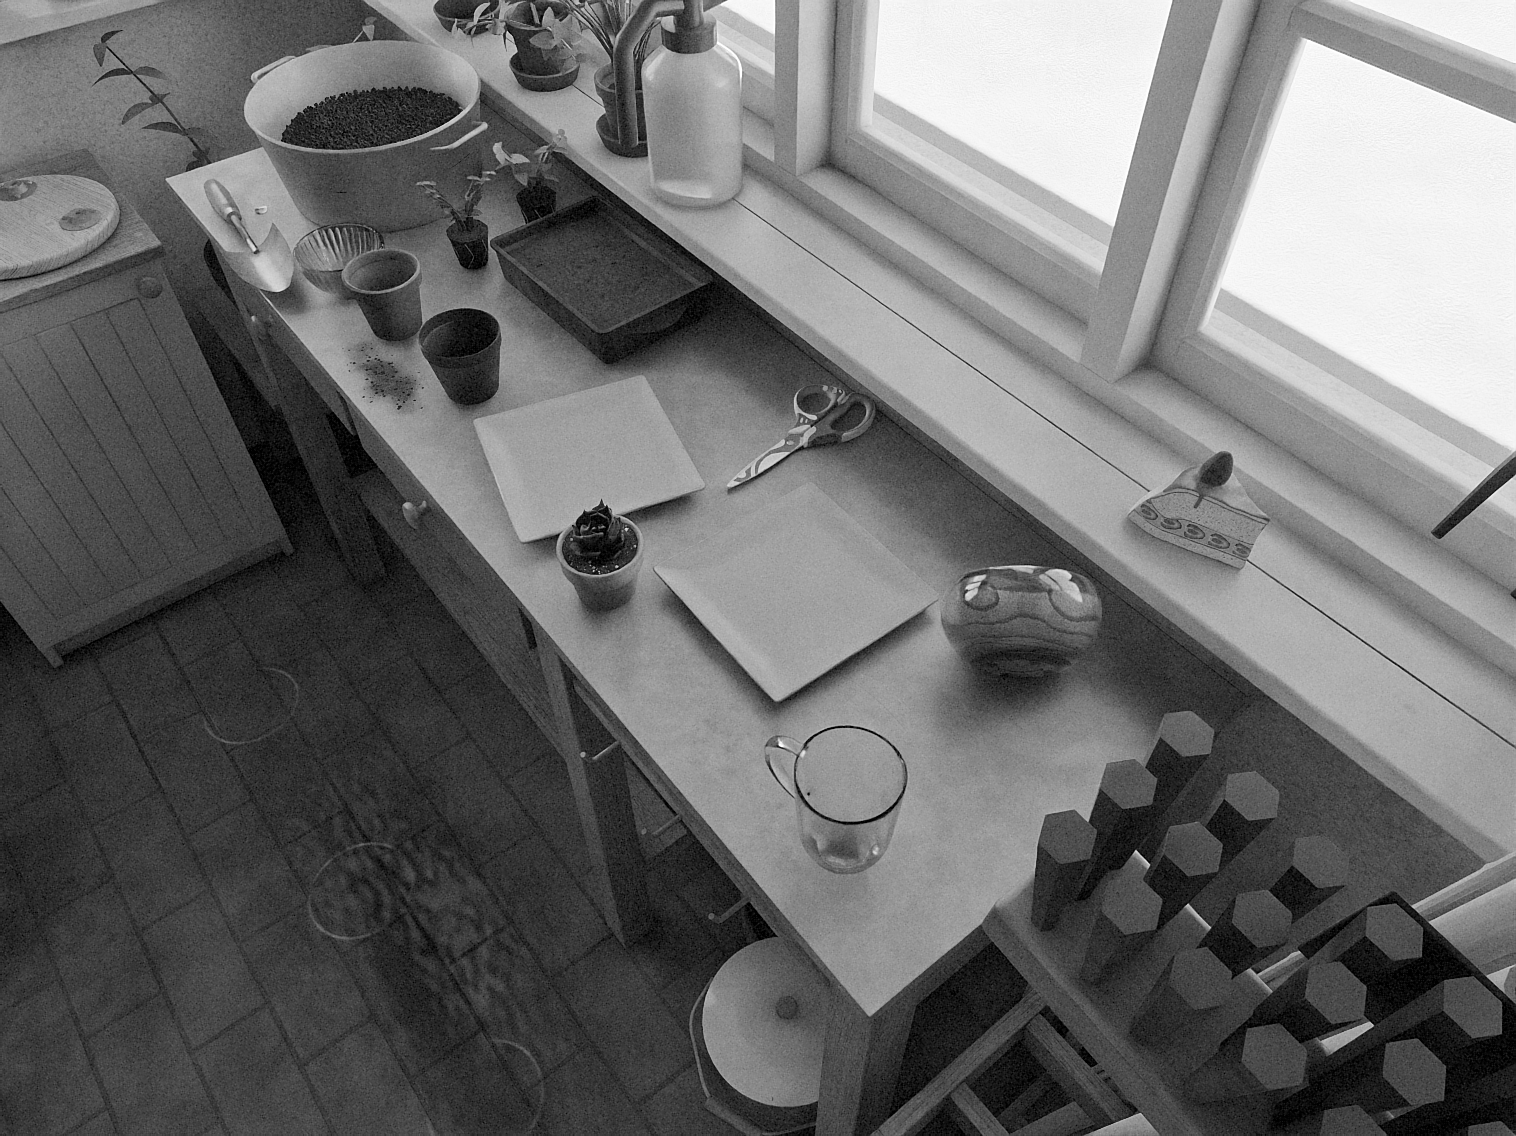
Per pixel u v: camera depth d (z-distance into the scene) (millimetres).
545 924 1796
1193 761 342
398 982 1737
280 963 1757
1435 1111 332
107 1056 1669
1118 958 346
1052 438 1123
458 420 1297
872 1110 1148
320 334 1399
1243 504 976
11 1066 1661
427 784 1960
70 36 1853
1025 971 409
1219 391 1101
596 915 1805
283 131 1580
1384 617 976
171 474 2009
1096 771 996
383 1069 1655
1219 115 956
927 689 1053
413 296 1357
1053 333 1188
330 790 1953
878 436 1278
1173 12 895
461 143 1464
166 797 1945
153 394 1901
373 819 1917
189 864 1865
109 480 1943
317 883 1842
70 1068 1658
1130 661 1074
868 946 894
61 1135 1600
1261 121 942
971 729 1025
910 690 1053
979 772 996
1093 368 1144
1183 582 1002
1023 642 963
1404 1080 295
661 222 1394
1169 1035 380
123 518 2002
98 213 1767
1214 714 1035
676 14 1254
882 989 872
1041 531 1173
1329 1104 330
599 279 1407
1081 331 1190
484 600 1943
